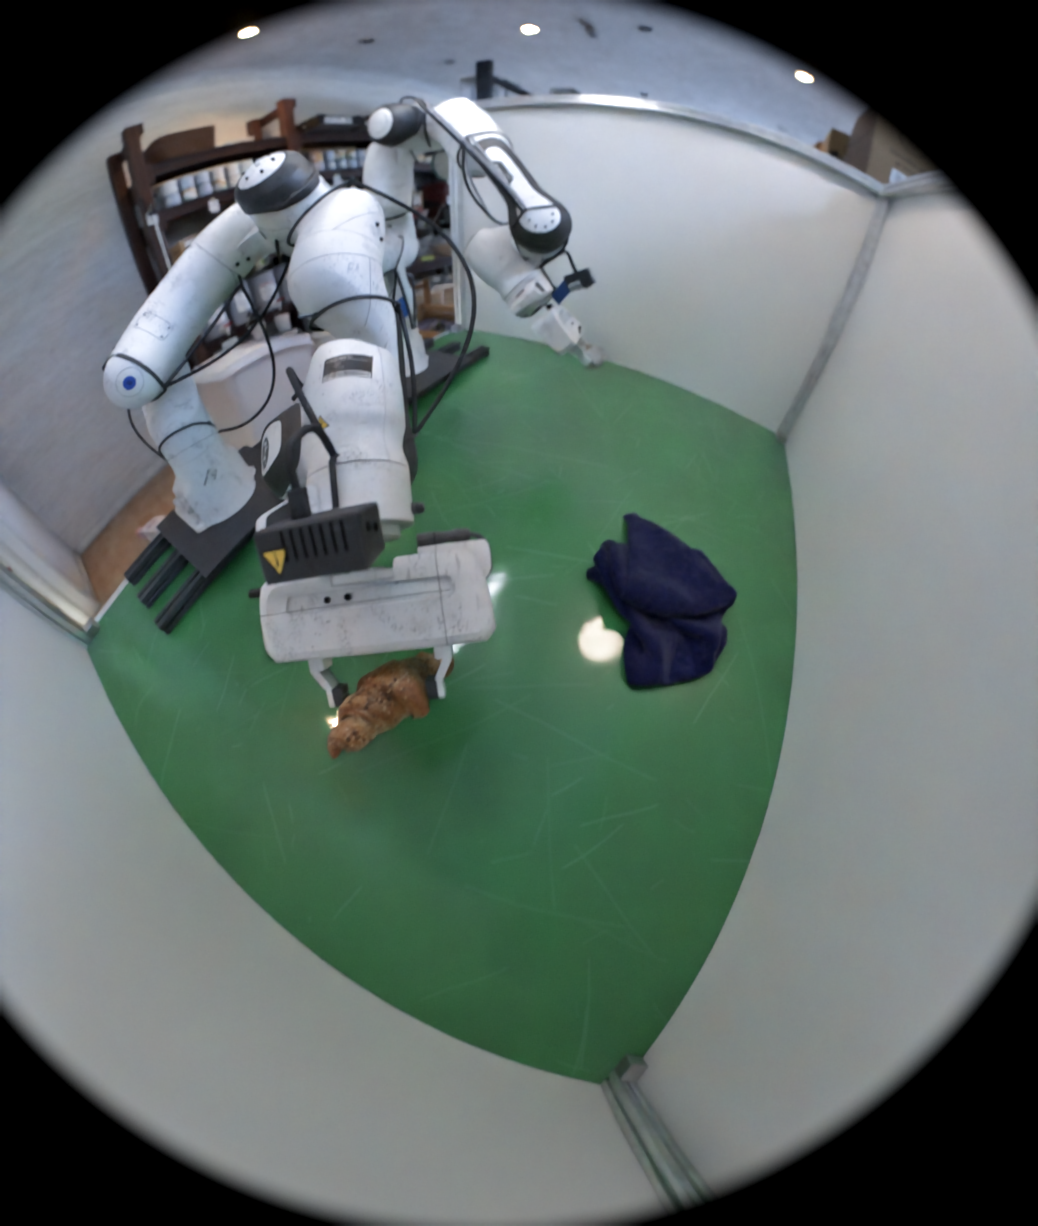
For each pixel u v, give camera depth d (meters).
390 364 0.257
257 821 0.364
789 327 0.581
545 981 0.277
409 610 0.278
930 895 0.077
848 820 0.216
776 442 0.815
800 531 0.598
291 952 0.260
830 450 0.521
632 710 0.447
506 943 0.305
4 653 0.204
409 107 0.217
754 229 0.424
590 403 0.828
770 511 0.650
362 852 0.357
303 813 0.376
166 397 0.391
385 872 0.347
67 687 0.322
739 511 0.642
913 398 0.242
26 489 1.102
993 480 0.110
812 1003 0.104
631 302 0.794
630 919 0.312
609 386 0.889
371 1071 0.138
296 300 0.275
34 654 0.278
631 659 0.467
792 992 0.132
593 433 0.753
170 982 0.112
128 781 0.310
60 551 1.374
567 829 0.375
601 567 0.519
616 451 0.720
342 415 0.236
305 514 0.190
